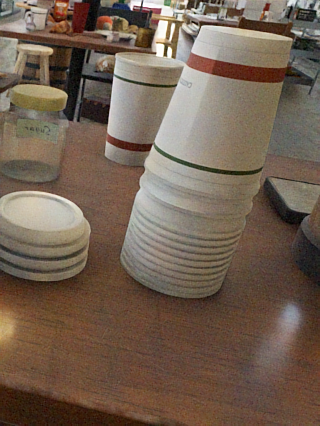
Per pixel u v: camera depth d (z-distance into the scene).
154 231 0.391
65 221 0.412
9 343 0.332
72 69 2.630
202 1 10.923
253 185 0.363
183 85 0.357
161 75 0.592
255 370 0.332
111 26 2.557
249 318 0.384
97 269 0.424
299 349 0.357
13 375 0.306
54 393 0.298
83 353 0.330
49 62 4.159
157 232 0.389
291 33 4.040
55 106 0.535
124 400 0.298
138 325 0.362
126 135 0.640
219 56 0.330
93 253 0.447
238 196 0.358
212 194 0.355
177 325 0.367
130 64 0.599
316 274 0.437
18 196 0.444
